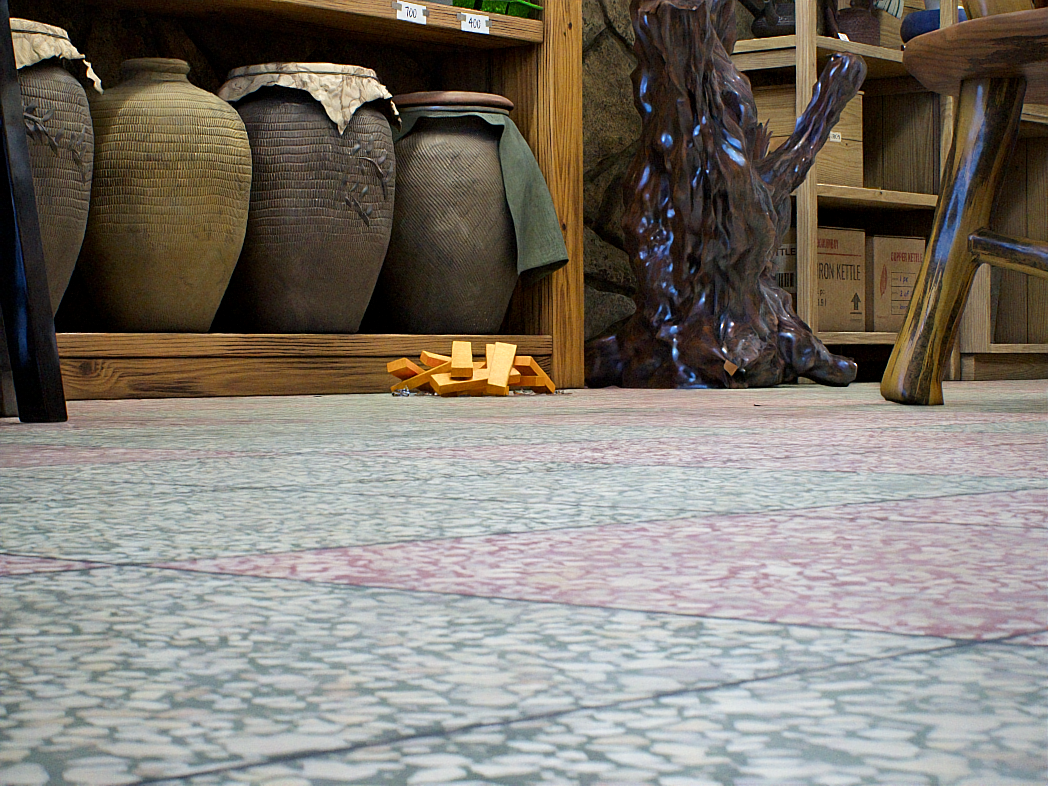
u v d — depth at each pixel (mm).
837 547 760
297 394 4218
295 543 793
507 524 877
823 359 4838
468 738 382
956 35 2876
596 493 1075
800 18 5383
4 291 2434
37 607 591
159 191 3954
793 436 1835
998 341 6409
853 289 5643
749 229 4705
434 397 3887
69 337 3808
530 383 3945
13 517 937
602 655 487
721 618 555
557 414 2624
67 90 3741
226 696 432
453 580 656
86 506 1006
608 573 674
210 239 4009
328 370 4278
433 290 4573
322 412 2813
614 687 440
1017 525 853
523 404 3224
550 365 4775
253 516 933
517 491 1096
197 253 3999
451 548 767
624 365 4956
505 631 532
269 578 666
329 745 376
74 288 4226
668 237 4822
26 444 1778
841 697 425
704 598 602
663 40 4590
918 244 5877
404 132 4587
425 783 341
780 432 1935
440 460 1442
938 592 613
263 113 4234
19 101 2463
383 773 350
